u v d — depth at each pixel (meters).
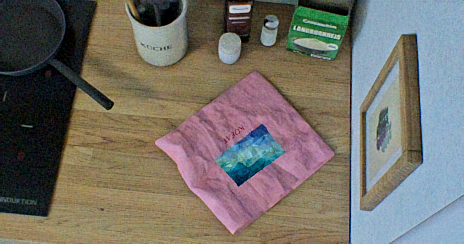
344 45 1.292
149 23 1.207
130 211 1.122
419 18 0.813
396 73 0.851
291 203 1.138
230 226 1.087
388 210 0.875
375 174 0.918
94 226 1.108
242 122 1.192
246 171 1.155
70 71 1.169
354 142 1.168
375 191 0.877
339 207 1.137
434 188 0.688
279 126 1.195
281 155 1.173
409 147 0.744
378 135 0.923
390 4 0.985
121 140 1.183
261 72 1.258
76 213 1.117
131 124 1.198
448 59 0.684
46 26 1.278
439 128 0.691
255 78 1.243
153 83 1.239
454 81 0.658
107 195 1.134
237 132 1.186
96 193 1.135
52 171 1.144
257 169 1.160
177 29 1.148
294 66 1.266
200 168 1.143
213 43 1.285
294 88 1.244
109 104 1.128
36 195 1.123
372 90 0.961
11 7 1.296
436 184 0.683
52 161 1.153
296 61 1.272
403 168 0.758
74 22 1.290
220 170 1.154
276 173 1.153
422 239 0.427
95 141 1.180
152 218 1.117
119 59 1.261
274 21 1.211
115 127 1.194
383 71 0.898
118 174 1.152
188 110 1.215
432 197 0.692
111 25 1.297
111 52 1.268
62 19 1.252
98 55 1.264
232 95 1.214
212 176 1.149
